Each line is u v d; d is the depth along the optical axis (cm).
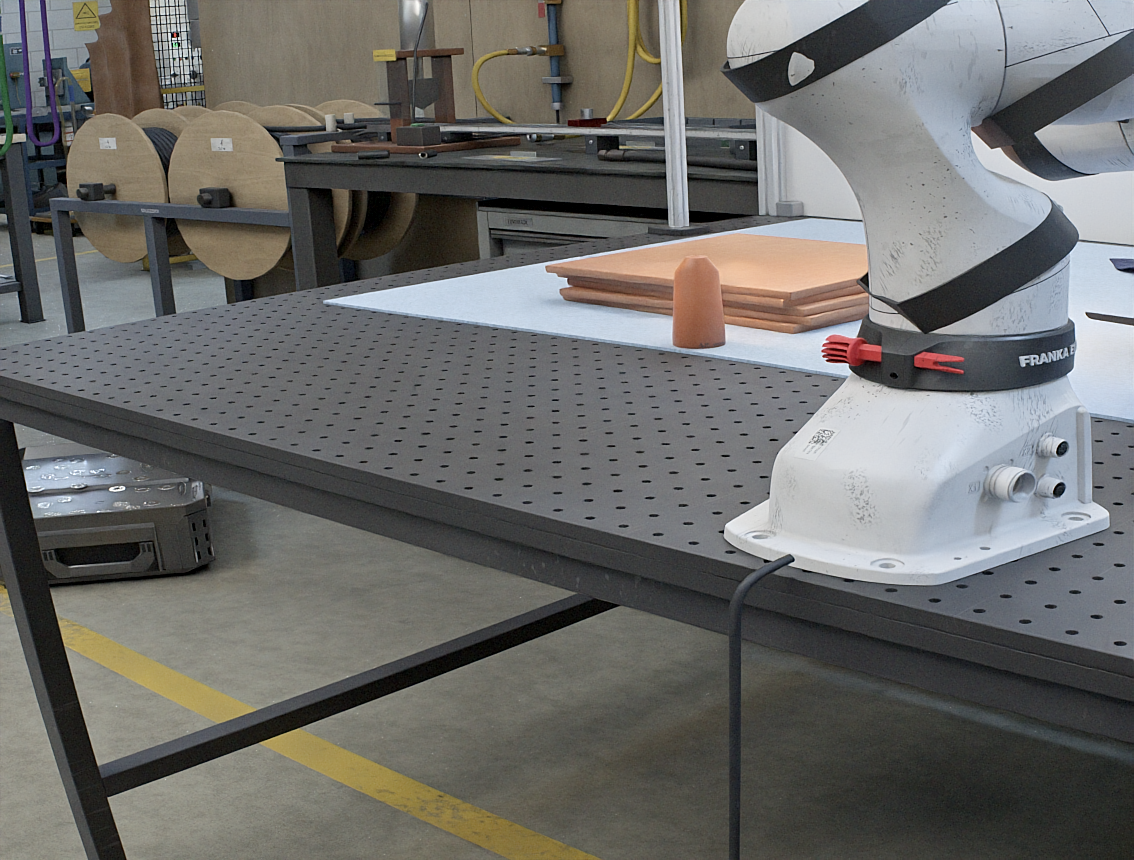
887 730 211.5
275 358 138.2
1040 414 82.6
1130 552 80.9
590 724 217.6
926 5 74.6
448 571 282.6
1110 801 186.4
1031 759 199.8
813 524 82.0
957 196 78.4
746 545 83.5
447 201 398.7
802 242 168.7
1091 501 87.0
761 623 83.6
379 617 260.9
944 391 81.7
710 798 194.2
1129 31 76.1
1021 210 79.2
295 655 245.1
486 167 276.7
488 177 278.9
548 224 278.8
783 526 83.8
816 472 81.7
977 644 72.9
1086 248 189.3
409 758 208.1
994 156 203.6
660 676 233.5
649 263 156.4
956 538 80.7
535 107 366.7
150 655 245.6
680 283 133.1
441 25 378.8
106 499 288.6
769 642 83.6
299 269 327.9
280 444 108.8
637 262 157.3
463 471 100.7
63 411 129.4
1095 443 102.2
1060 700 71.8
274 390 125.6
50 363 140.4
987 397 81.5
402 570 283.8
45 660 156.4
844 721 215.1
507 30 364.2
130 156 396.2
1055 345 82.6
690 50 329.7
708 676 232.8
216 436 112.9
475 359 134.6
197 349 143.8
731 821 83.0
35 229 858.4
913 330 83.0
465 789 198.8
